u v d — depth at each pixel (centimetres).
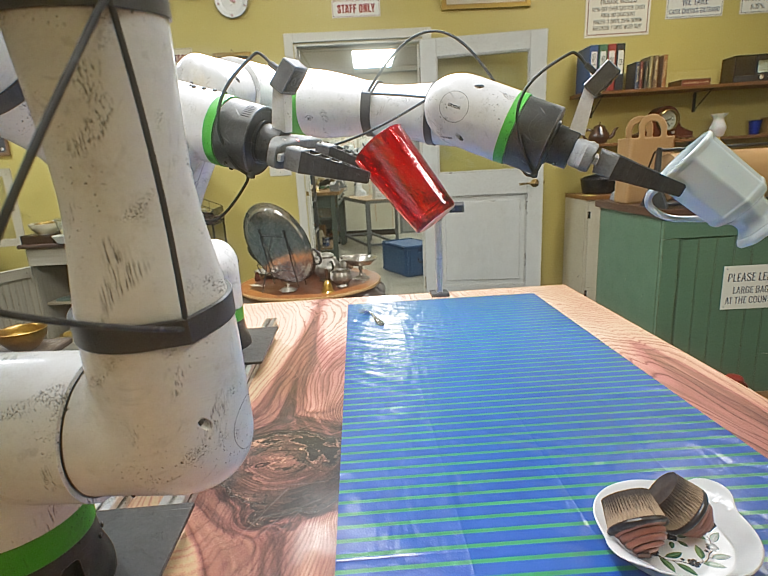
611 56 353.3
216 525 66.7
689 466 74.1
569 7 369.4
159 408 39.9
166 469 41.9
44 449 41.2
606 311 147.3
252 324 151.9
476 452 79.8
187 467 42.3
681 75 382.4
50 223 349.7
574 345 122.2
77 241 36.8
